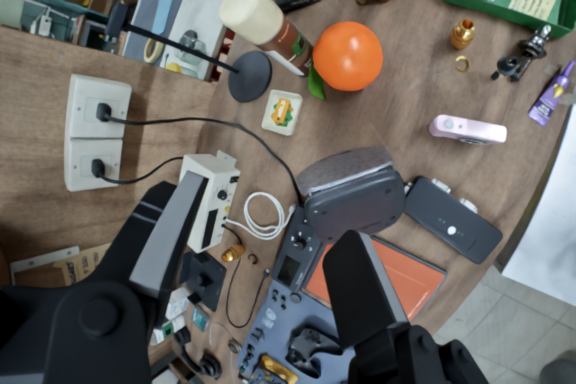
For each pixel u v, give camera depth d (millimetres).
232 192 450
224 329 545
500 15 202
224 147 463
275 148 406
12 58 140
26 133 185
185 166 415
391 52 295
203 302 563
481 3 203
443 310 291
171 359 733
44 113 198
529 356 670
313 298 401
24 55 150
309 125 371
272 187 417
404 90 295
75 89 200
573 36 160
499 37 215
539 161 212
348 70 248
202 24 471
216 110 466
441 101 272
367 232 308
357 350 52
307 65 318
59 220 265
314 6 340
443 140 278
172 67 428
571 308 580
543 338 641
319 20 340
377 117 319
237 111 438
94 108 233
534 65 197
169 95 373
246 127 431
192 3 486
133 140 348
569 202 271
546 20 174
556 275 285
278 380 440
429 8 256
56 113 213
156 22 567
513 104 222
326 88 350
